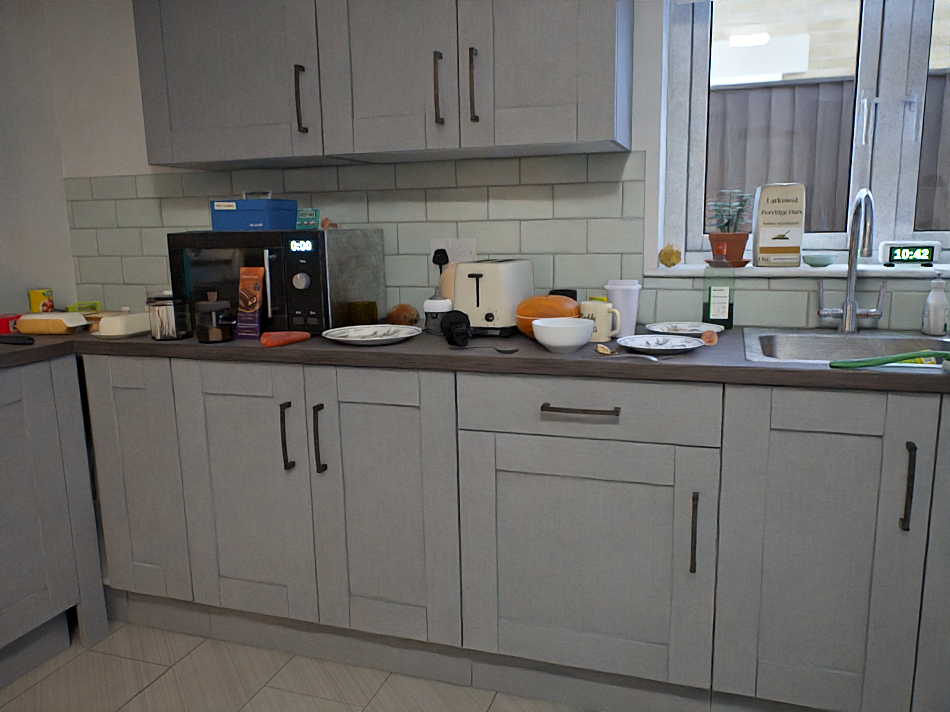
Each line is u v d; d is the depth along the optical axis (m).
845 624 1.592
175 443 2.065
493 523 1.801
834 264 2.160
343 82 2.006
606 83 1.795
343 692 1.970
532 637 1.824
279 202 2.168
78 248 2.788
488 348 1.811
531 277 2.095
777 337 1.936
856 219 1.857
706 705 1.779
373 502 1.910
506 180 2.230
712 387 1.580
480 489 1.795
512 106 1.886
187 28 2.137
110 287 2.774
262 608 2.074
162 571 2.167
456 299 1.994
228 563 2.097
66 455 2.099
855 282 1.893
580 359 1.644
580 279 2.214
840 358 1.895
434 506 1.844
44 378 2.021
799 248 2.071
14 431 1.953
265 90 2.095
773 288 2.050
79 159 2.722
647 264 2.153
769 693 1.662
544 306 1.852
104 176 2.692
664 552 1.690
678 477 1.638
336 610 1.995
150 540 2.173
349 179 2.390
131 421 2.115
